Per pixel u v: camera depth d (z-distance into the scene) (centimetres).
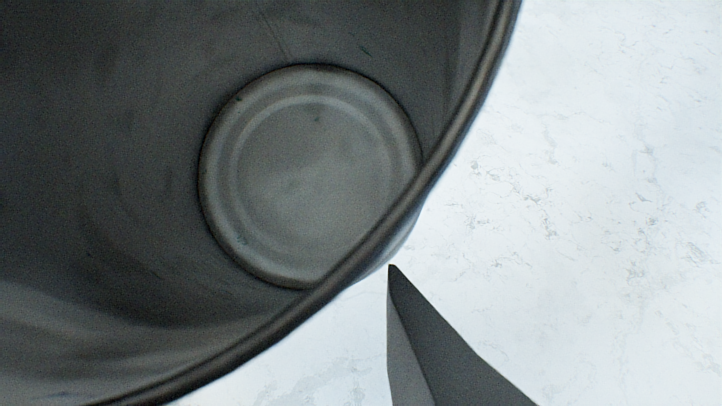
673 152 44.5
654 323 35.1
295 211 24.5
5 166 12.2
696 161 44.0
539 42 52.3
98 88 16.3
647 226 39.8
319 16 19.8
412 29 15.1
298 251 24.3
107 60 16.3
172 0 16.8
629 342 34.2
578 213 40.2
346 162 24.5
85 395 5.3
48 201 13.3
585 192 41.4
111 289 12.5
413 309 10.3
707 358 33.8
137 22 16.5
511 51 51.3
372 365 32.6
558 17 55.0
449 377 8.3
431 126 17.9
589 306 35.6
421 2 12.8
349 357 32.8
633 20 55.5
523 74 49.3
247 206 24.7
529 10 55.5
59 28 13.9
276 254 24.3
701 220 40.4
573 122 45.9
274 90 25.0
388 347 11.3
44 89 14.0
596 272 37.2
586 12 55.8
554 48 51.9
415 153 24.3
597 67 50.5
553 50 51.7
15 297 9.4
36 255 11.4
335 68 24.9
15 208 11.9
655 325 35.0
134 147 19.0
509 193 41.0
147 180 19.8
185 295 15.3
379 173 24.4
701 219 40.4
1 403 5.3
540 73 49.6
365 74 24.5
